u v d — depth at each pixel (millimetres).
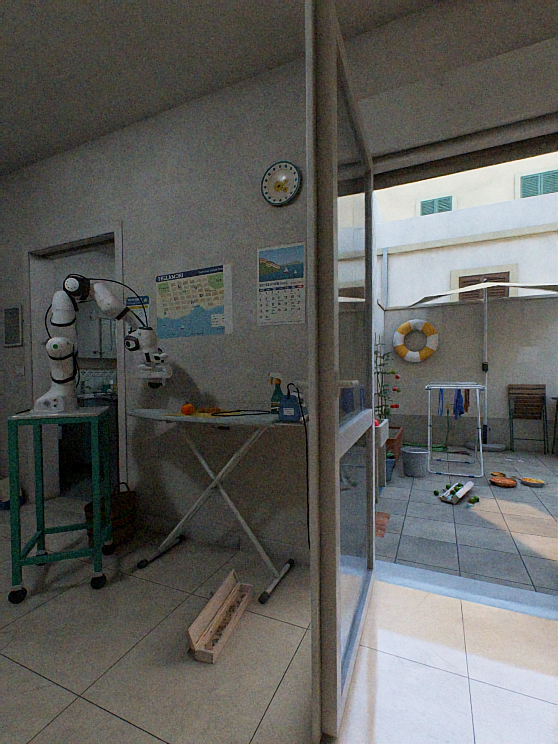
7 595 1754
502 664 1312
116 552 2163
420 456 3582
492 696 1184
